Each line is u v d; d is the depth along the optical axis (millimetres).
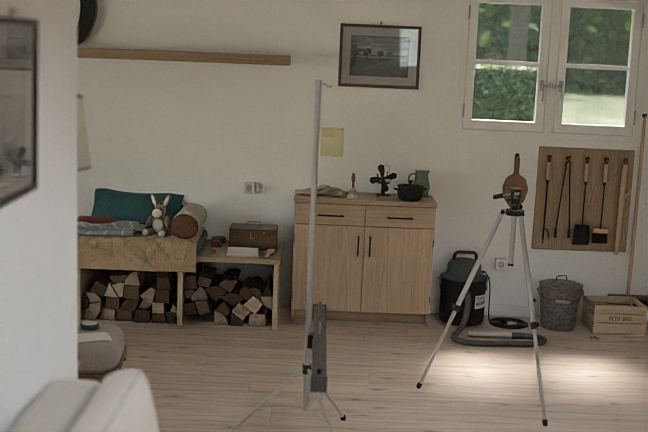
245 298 6155
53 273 2876
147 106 6455
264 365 5459
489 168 6517
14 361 2524
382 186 6386
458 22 6357
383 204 6200
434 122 6467
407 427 4649
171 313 6166
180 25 6366
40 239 2724
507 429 4670
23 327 2593
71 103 3004
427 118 6463
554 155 6481
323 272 6282
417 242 6247
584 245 6583
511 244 4972
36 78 2557
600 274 6637
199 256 6056
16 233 2501
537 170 6509
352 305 6318
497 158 6506
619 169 6496
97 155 6510
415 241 6246
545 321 6386
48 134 2762
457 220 6577
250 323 6190
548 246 6585
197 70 6414
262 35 6375
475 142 6489
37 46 2546
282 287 6658
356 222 6227
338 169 6522
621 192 6483
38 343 2743
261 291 6214
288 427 4591
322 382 3798
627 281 6644
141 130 6482
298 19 6357
